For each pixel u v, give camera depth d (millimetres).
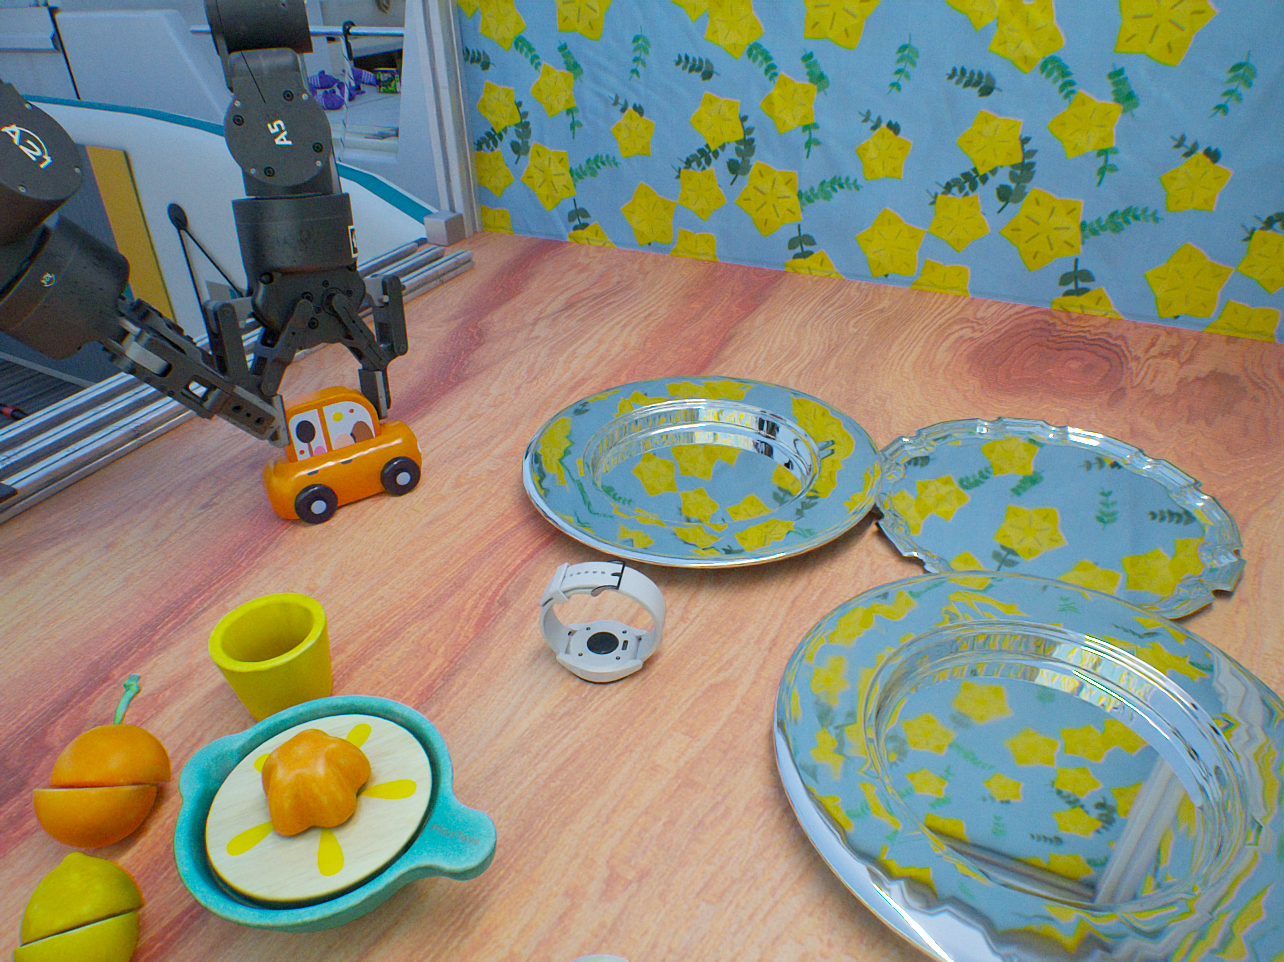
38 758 451
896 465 672
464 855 347
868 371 818
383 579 573
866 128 933
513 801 425
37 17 2487
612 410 714
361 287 619
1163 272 873
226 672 436
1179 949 330
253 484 675
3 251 454
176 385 495
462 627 532
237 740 399
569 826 413
